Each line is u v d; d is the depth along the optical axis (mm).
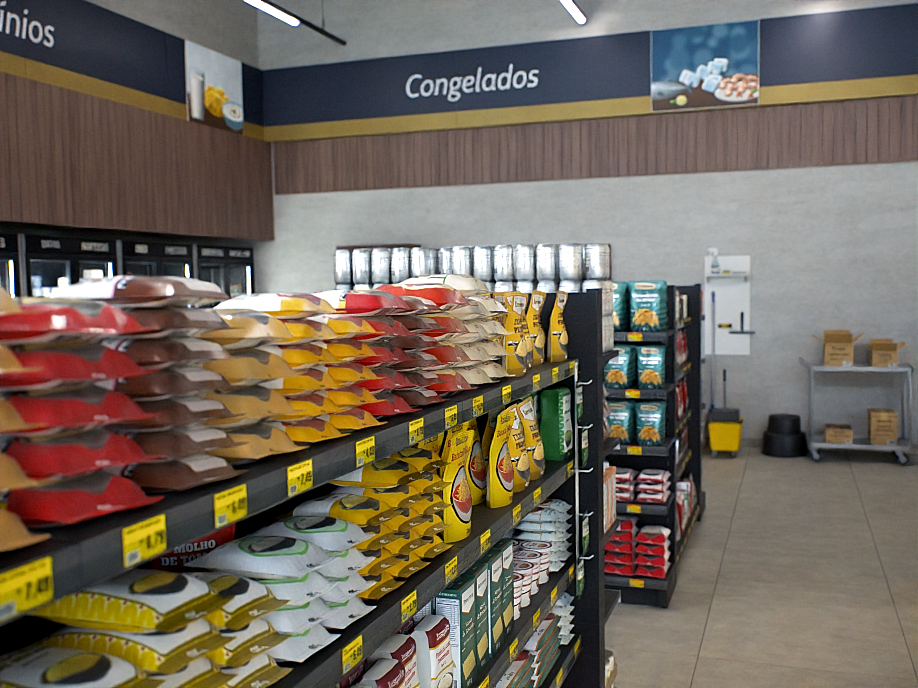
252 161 10375
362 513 1609
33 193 7382
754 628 4442
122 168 8361
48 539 910
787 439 8675
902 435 8636
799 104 8897
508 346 2408
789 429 8709
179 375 1115
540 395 2894
